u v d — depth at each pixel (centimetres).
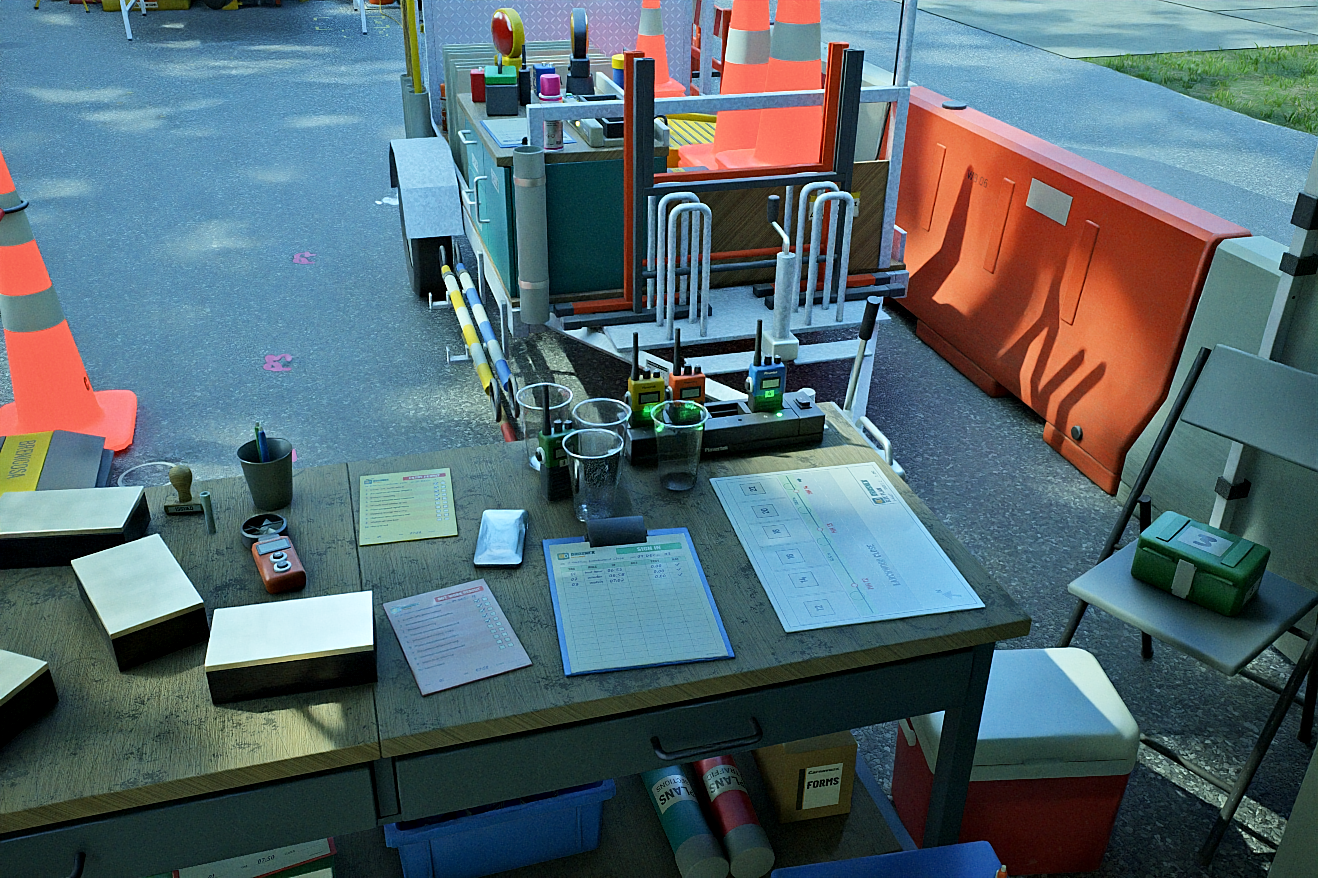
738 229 354.4
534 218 323.3
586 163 334.5
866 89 344.4
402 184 427.1
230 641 146.5
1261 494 267.8
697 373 200.3
